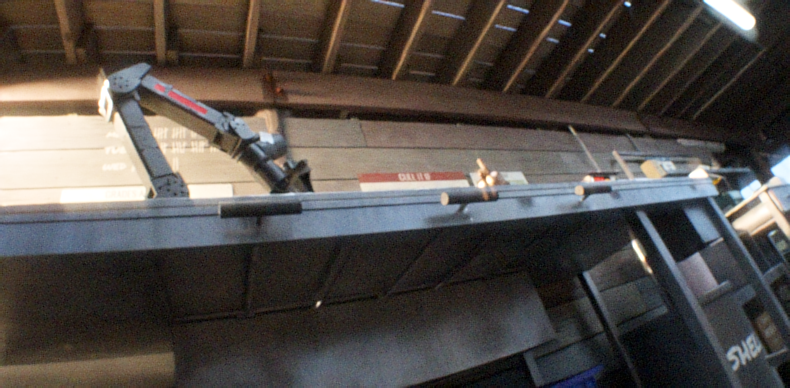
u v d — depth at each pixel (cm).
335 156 175.1
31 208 43.5
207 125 80.1
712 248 161.6
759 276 104.8
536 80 281.4
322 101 188.8
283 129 174.0
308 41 208.7
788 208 167.2
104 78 150.9
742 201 198.9
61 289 58.1
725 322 92.0
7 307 57.6
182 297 73.6
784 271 152.3
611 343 156.9
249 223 55.1
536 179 216.8
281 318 90.4
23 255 40.1
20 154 120.2
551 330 114.9
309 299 93.9
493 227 89.0
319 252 73.6
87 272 56.2
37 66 141.0
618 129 295.4
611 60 264.8
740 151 464.9
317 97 189.4
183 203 52.8
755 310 224.4
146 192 65.4
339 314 96.2
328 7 193.3
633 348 108.3
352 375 87.9
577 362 152.0
